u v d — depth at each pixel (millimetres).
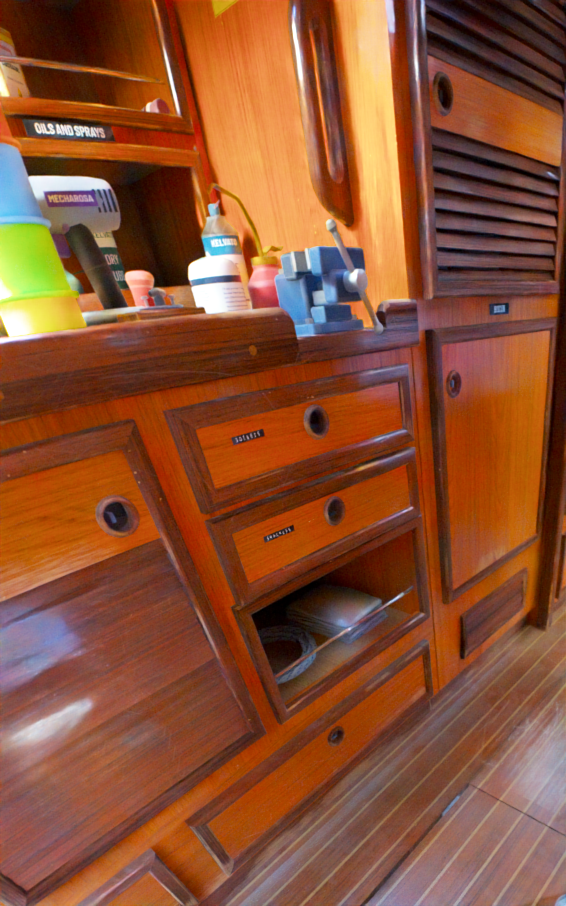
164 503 519
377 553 1050
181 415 497
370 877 942
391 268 680
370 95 558
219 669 665
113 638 534
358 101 570
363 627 1037
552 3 721
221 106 676
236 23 588
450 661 1222
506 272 828
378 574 1089
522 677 1398
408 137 585
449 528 969
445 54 563
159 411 495
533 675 1402
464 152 646
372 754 1154
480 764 1151
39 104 554
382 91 548
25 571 444
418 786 1111
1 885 522
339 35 534
